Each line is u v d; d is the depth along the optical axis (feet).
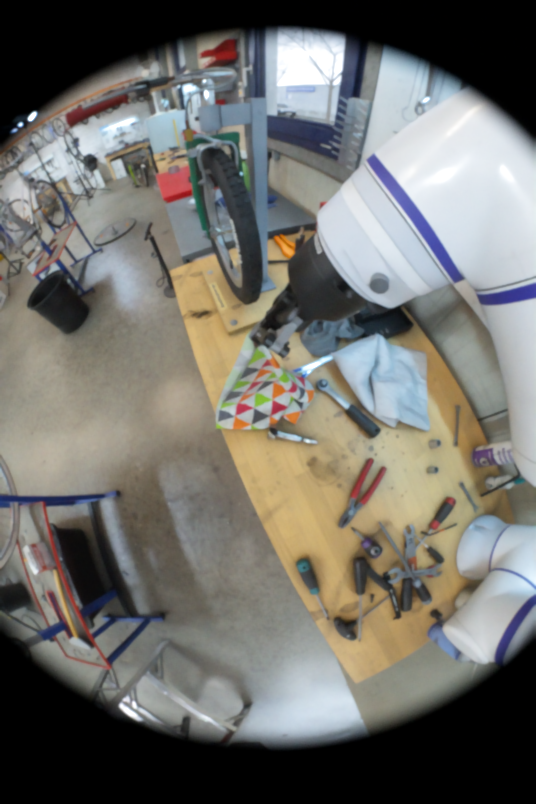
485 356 1.761
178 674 2.192
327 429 1.692
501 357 0.298
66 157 7.808
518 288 0.186
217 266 2.276
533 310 0.176
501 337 0.271
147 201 8.738
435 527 1.312
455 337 2.081
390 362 1.770
